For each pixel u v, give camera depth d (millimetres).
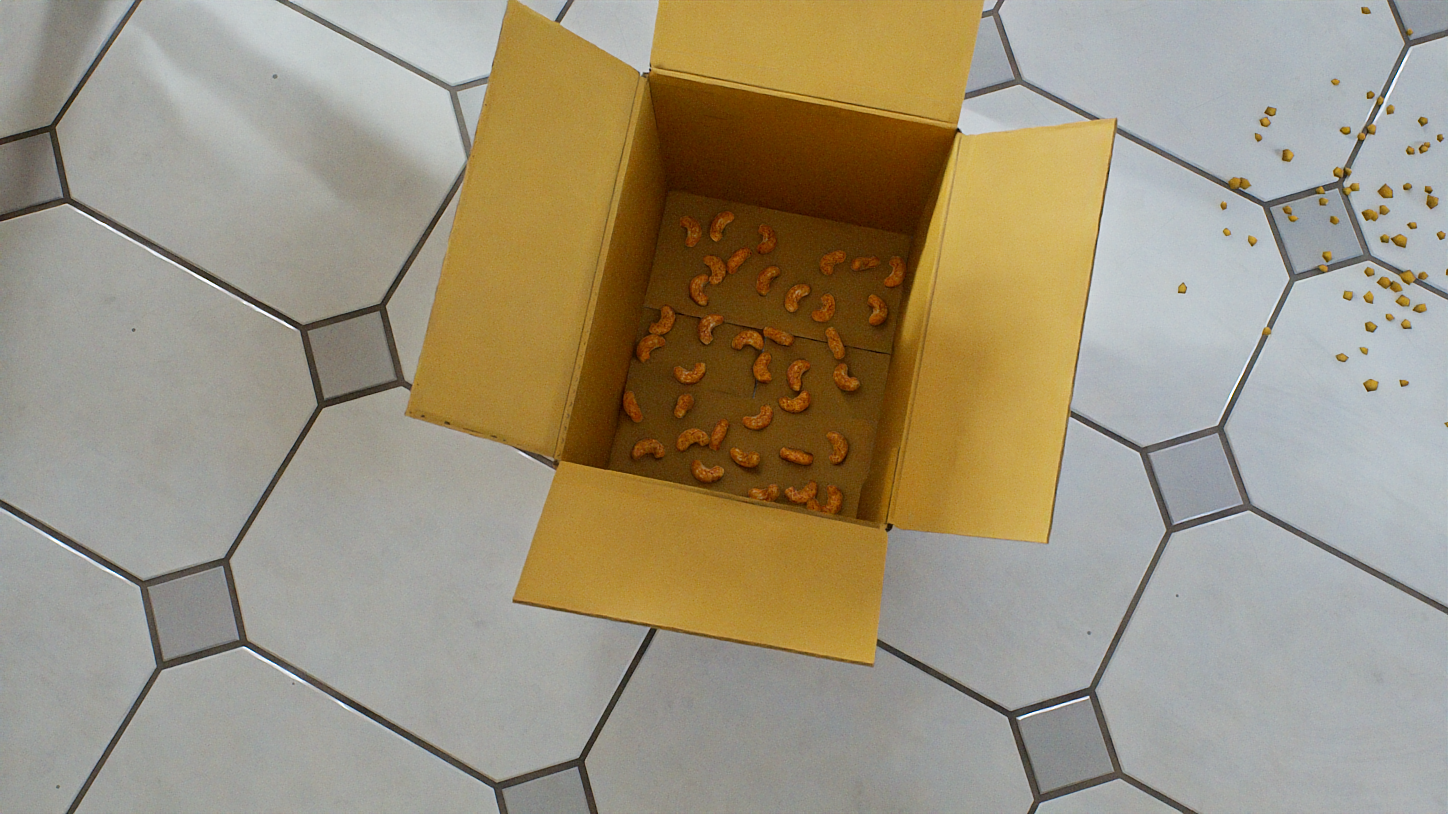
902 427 777
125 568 973
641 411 988
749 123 852
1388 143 1038
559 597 694
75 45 1045
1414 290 1017
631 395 977
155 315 1007
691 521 740
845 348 1002
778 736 955
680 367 988
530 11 742
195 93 1039
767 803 947
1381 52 1051
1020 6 1056
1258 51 1051
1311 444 995
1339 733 958
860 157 873
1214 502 987
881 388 996
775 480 980
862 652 686
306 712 956
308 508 982
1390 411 1000
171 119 1035
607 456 970
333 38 1048
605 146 781
